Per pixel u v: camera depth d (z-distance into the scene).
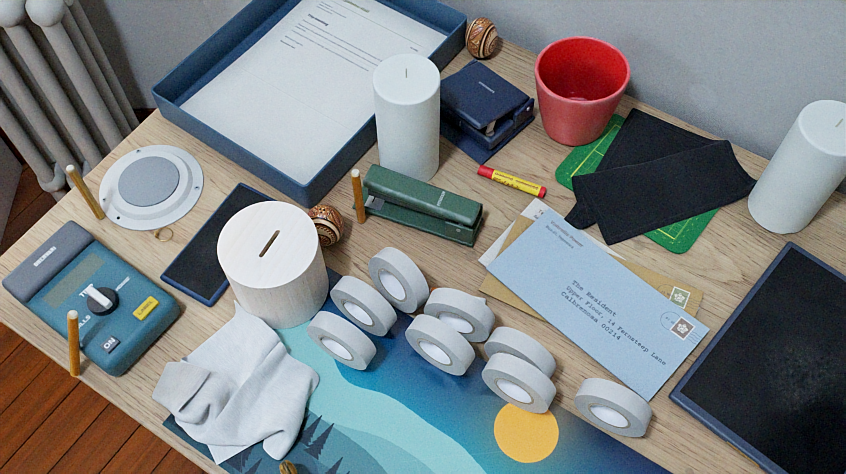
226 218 0.918
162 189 0.935
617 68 0.935
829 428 0.786
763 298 0.860
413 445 0.787
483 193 0.945
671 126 0.991
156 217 0.925
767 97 0.925
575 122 0.923
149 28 1.559
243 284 0.768
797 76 0.880
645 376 0.816
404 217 0.920
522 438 0.790
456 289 0.879
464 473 0.773
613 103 0.906
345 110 0.998
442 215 0.878
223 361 0.833
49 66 1.426
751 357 0.825
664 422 0.800
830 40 0.825
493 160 0.969
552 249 0.894
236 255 0.785
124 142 0.989
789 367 0.819
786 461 0.770
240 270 0.776
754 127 0.969
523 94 0.969
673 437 0.793
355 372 0.827
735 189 0.939
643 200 0.926
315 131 0.980
